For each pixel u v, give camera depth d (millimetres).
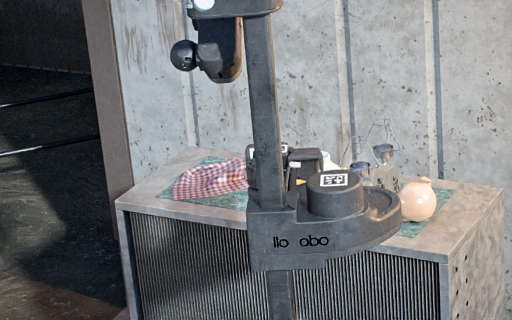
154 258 2886
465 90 3169
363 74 3284
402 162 3328
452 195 2747
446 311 2566
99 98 3705
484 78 3134
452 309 2573
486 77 3130
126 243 2892
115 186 3802
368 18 3218
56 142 4655
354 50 3270
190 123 3602
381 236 2043
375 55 3248
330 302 2710
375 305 2663
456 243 2554
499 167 3205
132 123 3691
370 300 2657
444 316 2572
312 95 3377
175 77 3560
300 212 2025
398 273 2608
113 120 3712
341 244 2008
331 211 1990
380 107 3297
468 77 3152
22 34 6034
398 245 2566
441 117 3228
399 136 3303
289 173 2243
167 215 2806
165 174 2965
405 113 3270
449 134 3235
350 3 3225
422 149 3287
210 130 3573
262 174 1984
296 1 3294
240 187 2863
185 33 3499
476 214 2658
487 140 3193
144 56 3582
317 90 3365
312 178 2027
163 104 3614
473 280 2663
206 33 2027
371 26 3222
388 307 2644
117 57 3629
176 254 2850
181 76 3550
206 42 2022
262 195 1997
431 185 2799
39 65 6057
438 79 3196
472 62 3133
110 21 3587
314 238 2001
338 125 3375
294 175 2200
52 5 5887
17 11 5995
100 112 3723
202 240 2801
